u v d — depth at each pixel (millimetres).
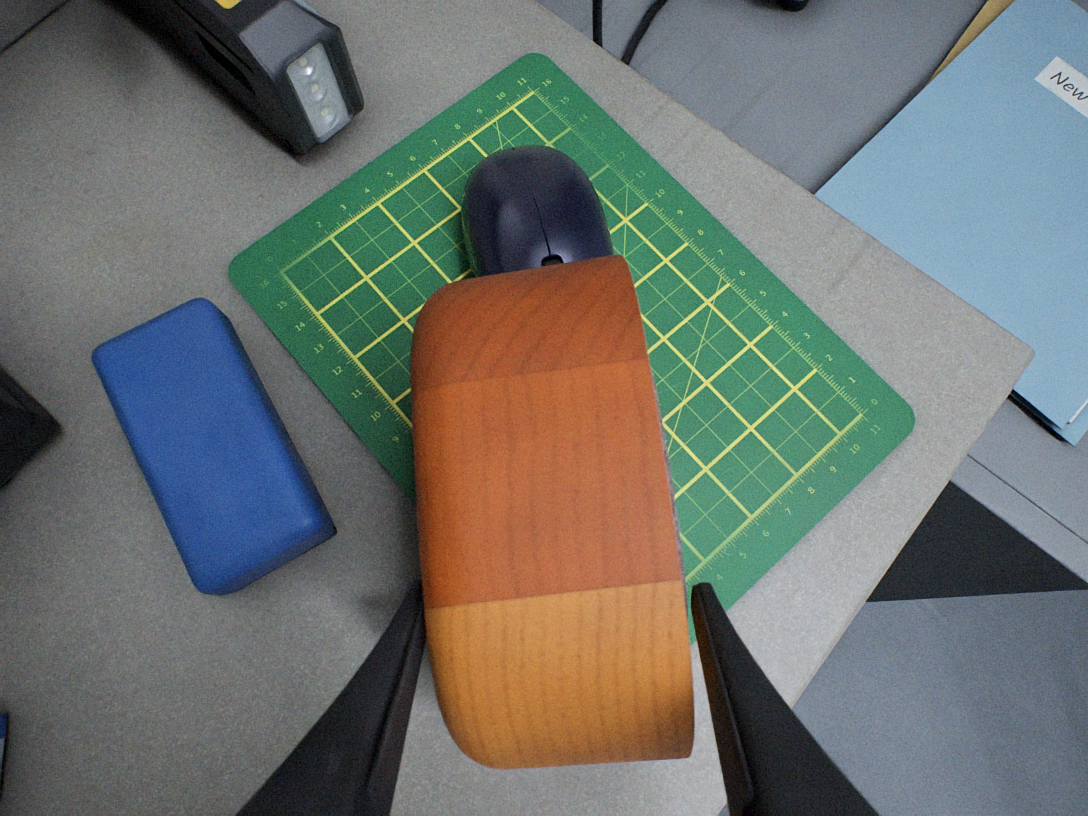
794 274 308
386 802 127
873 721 1085
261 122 321
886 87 542
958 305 306
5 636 261
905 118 520
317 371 289
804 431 286
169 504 246
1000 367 299
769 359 294
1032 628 1127
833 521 280
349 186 312
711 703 147
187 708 256
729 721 132
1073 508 457
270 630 264
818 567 275
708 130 327
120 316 296
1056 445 468
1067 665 1113
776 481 281
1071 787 1066
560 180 276
